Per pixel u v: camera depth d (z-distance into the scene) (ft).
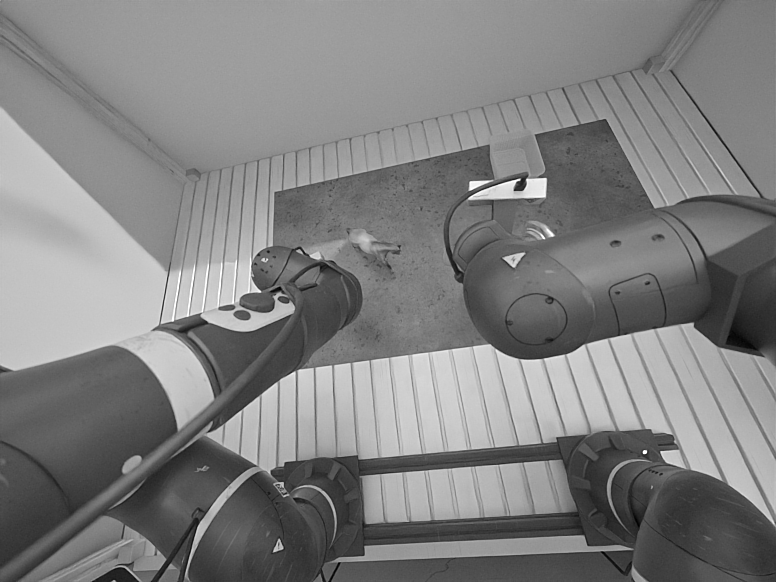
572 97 3.208
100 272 2.666
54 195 2.414
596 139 2.971
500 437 2.236
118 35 2.378
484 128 3.281
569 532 1.901
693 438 2.027
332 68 2.811
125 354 0.547
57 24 2.269
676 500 1.080
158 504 1.196
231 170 3.789
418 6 2.425
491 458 2.131
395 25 2.534
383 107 3.266
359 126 3.466
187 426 0.341
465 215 2.943
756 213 0.510
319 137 3.549
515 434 2.247
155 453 0.318
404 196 3.156
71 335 2.370
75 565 2.126
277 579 1.157
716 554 0.916
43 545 0.267
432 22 2.545
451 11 2.485
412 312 2.697
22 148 2.259
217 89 2.873
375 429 2.416
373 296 2.821
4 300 2.023
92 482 0.437
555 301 0.586
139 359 0.549
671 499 1.098
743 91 2.506
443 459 2.169
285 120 3.279
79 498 0.425
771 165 2.401
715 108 2.743
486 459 2.129
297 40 2.557
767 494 1.866
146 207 3.250
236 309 0.796
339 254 3.053
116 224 2.885
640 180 2.740
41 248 2.272
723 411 2.054
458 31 2.634
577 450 2.000
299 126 3.372
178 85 2.796
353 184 3.340
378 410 2.461
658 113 2.956
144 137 3.230
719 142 2.728
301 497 1.785
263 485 1.325
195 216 3.622
